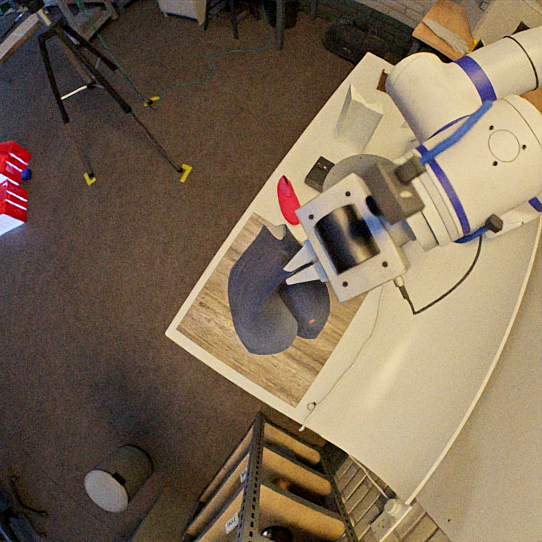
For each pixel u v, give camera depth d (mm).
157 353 1473
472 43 813
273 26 1751
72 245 1548
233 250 764
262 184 1589
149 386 1450
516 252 624
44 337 1477
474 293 681
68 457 1379
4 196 1601
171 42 1752
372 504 756
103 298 1509
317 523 750
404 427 637
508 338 657
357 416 705
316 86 1682
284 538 705
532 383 488
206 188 1587
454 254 753
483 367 552
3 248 1549
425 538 471
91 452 1390
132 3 1862
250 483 741
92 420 1418
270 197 786
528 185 185
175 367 1464
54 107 1693
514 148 175
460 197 210
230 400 1444
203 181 1593
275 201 784
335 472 1115
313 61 1714
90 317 1495
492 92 266
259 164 1605
